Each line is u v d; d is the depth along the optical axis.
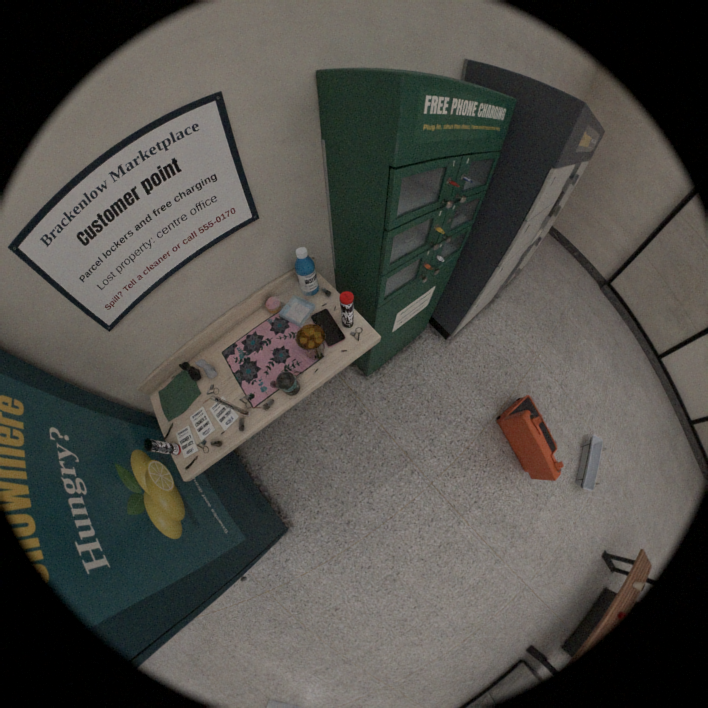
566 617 0.722
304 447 1.629
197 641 0.788
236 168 0.473
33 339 0.279
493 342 1.926
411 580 1.197
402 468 1.559
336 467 1.572
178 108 0.245
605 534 1.041
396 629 0.991
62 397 0.370
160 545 0.418
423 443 1.624
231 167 0.461
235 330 0.920
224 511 0.893
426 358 1.879
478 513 1.383
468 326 1.990
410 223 0.669
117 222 0.342
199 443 0.742
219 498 0.943
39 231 0.179
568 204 2.068
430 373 1.830
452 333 1.816
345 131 0.460
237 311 0.880
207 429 0.761
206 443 0.743
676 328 1.212
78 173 0.185
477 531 1.323
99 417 0.514
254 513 1.126
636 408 1.539
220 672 0.639
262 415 0.788
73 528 0.195
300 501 1.473
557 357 1.854
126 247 0.406
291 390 0.750
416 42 0.316
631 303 1.842
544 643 0.636
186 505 0.687
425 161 0.488
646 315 1.651
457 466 1.543
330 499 1.481
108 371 0.591
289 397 0.813
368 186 0.561
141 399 0.810
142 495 0.507
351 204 0.676
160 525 0.485
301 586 1.187
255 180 0.547
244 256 0.739
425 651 0.847
